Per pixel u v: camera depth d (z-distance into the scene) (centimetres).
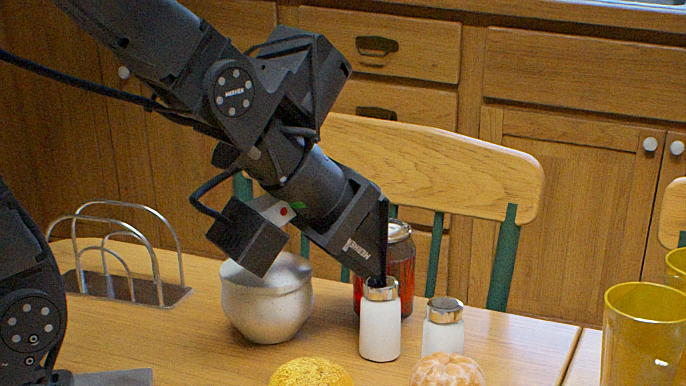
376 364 84.6
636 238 208.3
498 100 204.0
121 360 82.7
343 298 96.4
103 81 232.9
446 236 223.3
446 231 224.3
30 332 61.9
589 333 92.6
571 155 203.5
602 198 206.1
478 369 75.4
